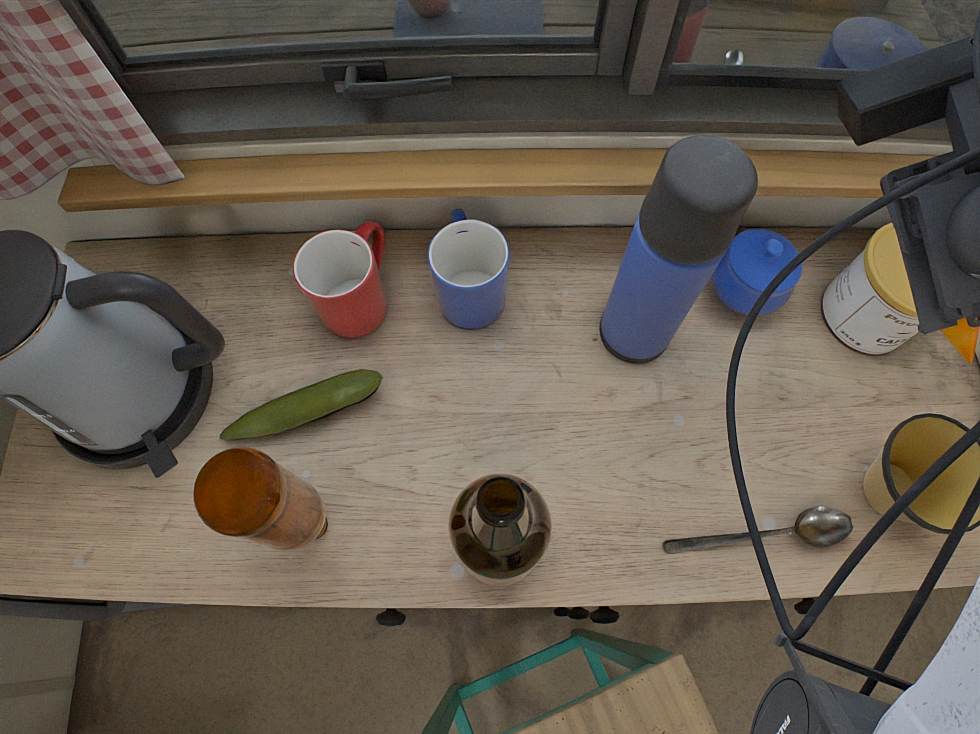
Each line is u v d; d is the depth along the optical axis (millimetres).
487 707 1209
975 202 282
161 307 470
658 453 595
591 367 630
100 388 495
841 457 589
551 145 566
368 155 568
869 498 562
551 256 682
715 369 627
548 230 696
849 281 595
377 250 645
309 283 610
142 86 559
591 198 655
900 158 561
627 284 518
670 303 503
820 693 237
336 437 606
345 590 550
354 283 665
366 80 554
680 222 411
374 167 562
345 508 579
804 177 552
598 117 545
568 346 640
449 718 883
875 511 568
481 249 627
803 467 586
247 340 648
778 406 611
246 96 564
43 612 839
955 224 299
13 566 558
